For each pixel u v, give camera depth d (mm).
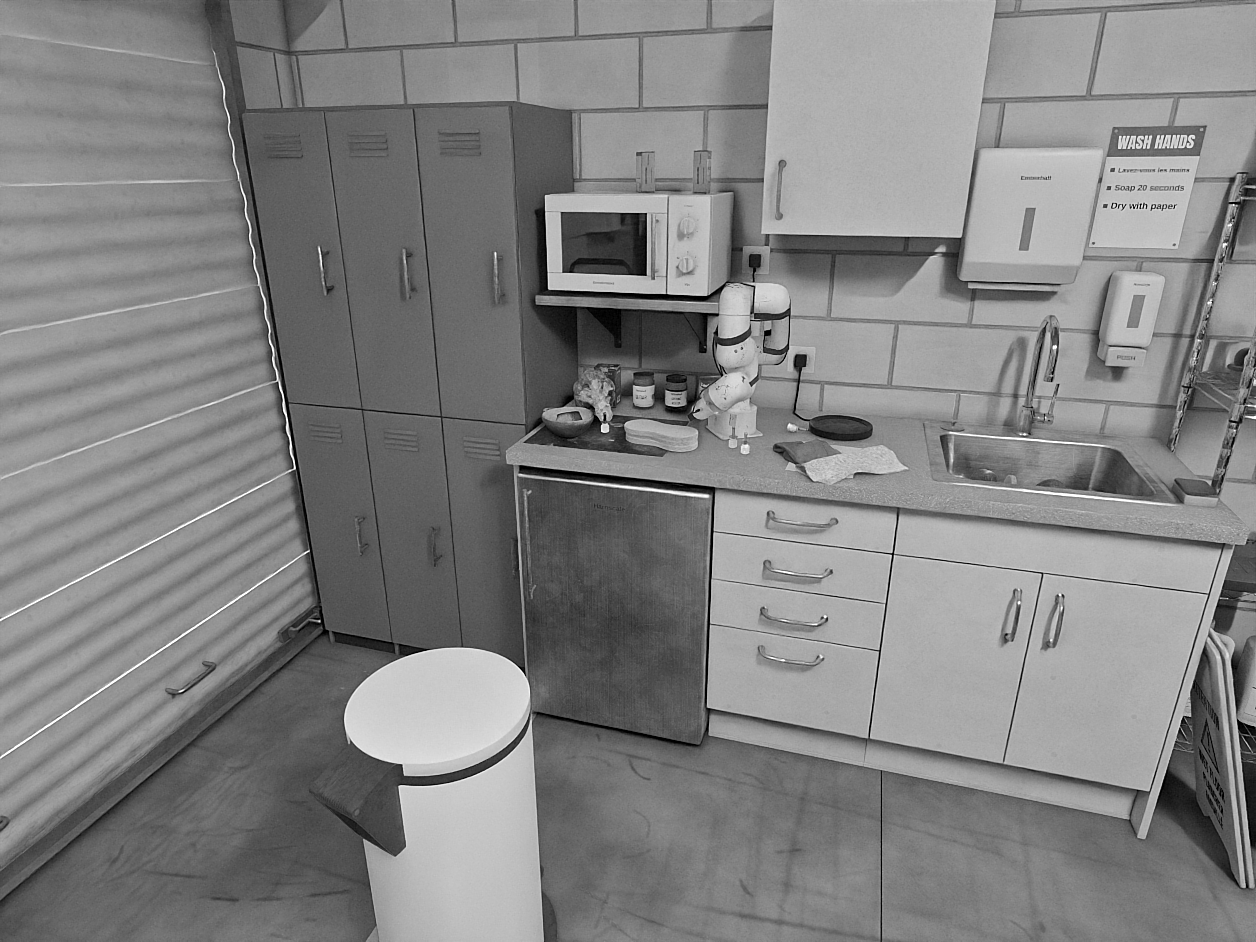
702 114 2296
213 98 2310
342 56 2561
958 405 2363
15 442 1843
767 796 2166
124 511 2123
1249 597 2302
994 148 2008
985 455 2254
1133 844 2007
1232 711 1776
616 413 2466
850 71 1884
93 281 1993
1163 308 2117
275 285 2389
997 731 2041
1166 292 2103
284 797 2170
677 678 2237
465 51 2437
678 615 2164
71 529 1987
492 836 1438
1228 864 1949
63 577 1973
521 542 2238
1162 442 2230
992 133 2097
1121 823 2072
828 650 2107
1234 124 1939
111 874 1936
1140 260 2101
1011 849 1994
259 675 2652
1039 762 2036
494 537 2468
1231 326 2085
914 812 2110
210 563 2418
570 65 2358
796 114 1951
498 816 1435
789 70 1922
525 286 2197
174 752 2307
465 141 2058
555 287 2204
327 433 2524
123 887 1900
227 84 2327
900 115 1884
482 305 2206
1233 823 1846
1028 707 1993
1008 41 2018
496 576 2519
